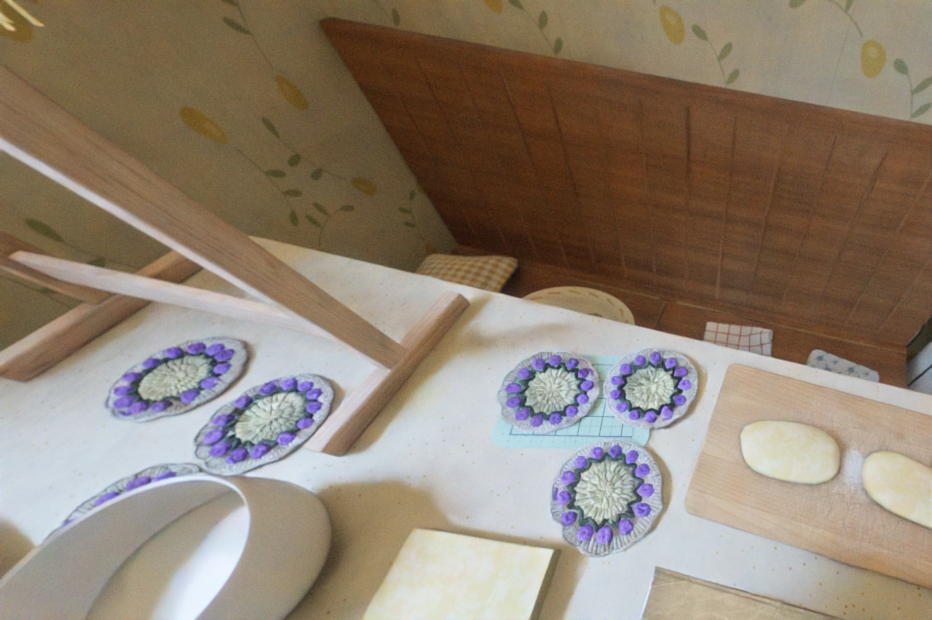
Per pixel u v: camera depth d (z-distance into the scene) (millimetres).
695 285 889
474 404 355
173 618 225
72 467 298
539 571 264
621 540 293
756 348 833
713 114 576
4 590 197
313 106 636
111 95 450
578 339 408
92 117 442
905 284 745
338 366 368
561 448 336
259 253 238
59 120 163
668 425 357
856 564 287
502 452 330
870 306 813
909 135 537
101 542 228
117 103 455
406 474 314
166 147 499
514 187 781
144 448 310
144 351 362
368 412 331
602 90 586
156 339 370
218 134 540
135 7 451
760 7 482
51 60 410
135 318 382
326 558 259
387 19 608
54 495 286
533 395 357
